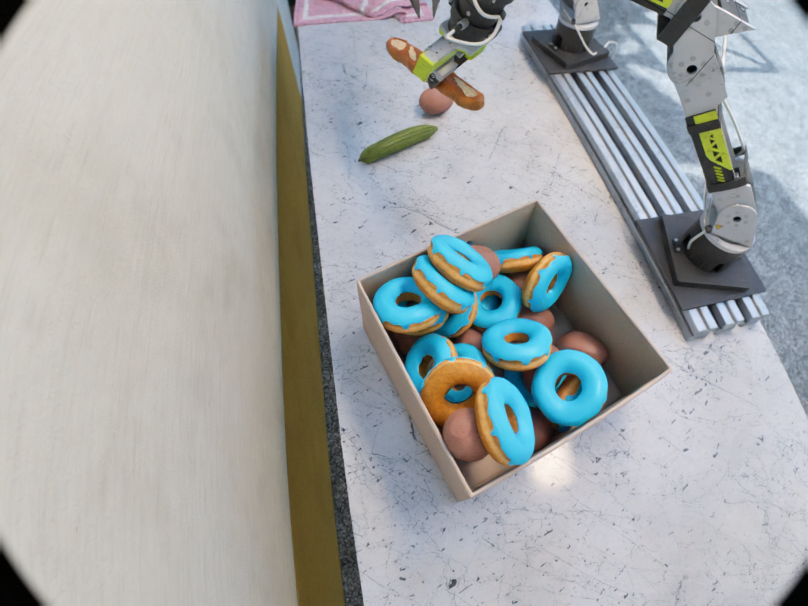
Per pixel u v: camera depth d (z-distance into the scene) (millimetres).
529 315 641
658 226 740
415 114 950
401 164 877
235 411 638
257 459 696
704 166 539
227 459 574
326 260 766
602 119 903
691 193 787
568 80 948
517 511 570
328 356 1531
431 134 905
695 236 649
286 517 792
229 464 577
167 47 558
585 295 620
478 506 574
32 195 281
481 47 562
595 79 952
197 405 514
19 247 263
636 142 851
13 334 248
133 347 395
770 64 2454
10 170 259
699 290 678
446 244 544
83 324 325
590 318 634
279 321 1009
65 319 304
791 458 586
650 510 564
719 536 541
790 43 2635
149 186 473
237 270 757
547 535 554
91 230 353
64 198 319
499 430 428
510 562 539
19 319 256
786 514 546
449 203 826
